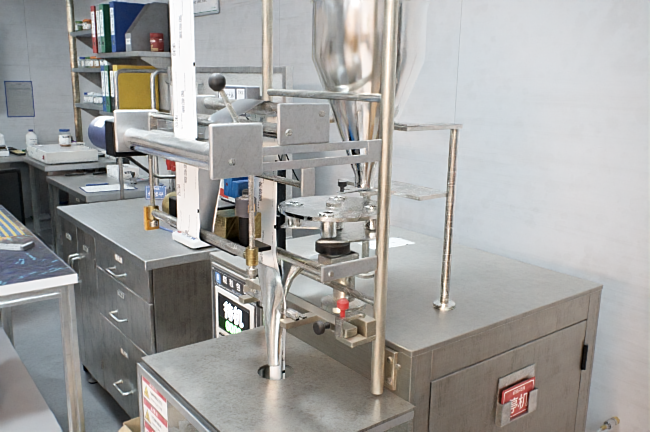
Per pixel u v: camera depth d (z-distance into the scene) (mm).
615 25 1775
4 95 5421
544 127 1994
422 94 2391
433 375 1087
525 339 1246
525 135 2053
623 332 1868
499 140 2137
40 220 5540
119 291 2415
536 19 1970
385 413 1026
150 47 4017
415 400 1070
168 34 4103
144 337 2260
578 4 1855
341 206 1172
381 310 1043
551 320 1293
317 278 1176
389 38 947
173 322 2249
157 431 1169
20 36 5412
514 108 2074
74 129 5827
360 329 1051
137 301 2273
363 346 1142
